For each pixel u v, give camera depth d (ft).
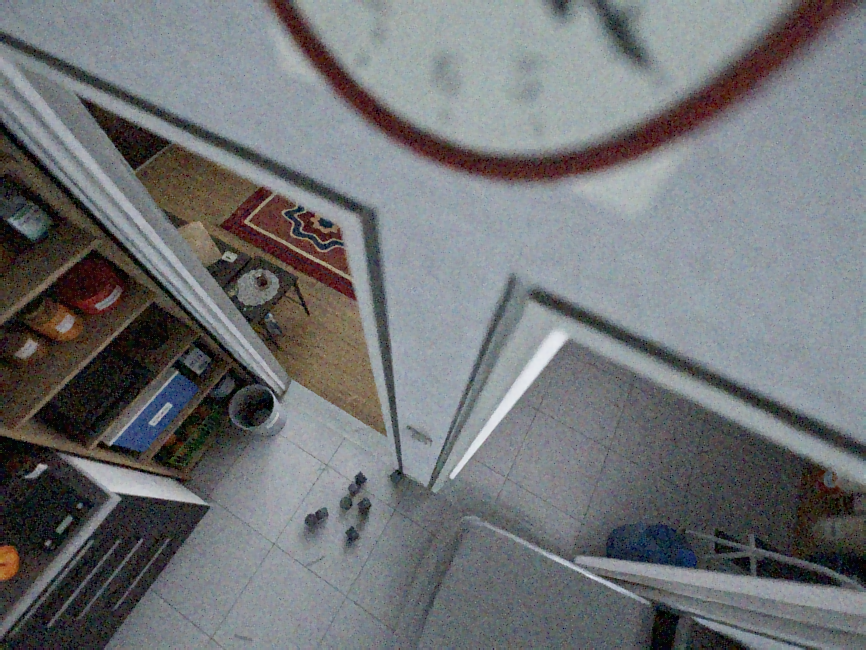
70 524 4.154
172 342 5.546
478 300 1.477
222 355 6.337
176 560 6.628
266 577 6.560
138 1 1.164
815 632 2.634
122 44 1.372
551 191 0.944
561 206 0.962
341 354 8.375
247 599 6.418
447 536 4.622
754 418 1.201
